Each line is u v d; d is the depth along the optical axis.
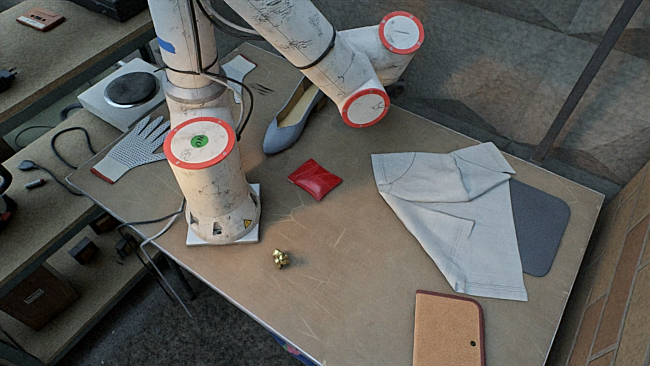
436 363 0.675
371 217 0.863
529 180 0.911
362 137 0.998
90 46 0.970
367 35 0.721
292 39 0.543
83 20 1.037
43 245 1.069
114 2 0.978
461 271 0.781
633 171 0.911
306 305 0.753
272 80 1.132
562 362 0.711
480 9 0.878
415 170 0.931
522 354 0.695
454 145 0.977
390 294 0.762
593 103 0.855
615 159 0.905
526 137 1.015
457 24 0.923
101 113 1.291
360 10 1.039
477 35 0.911
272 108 1.066
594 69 0.735
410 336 0.717
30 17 1.033
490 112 1.015
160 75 1.372
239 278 0.788
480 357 0.679
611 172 0.936
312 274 0.789
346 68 0.608
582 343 0.671
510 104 0.978
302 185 0.906
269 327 0.732
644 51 0.752
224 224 0.785
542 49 0.854
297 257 0.811
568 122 0.912
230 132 0.704
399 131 1.007
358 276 0.785
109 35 0.995
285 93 1.099
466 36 0.926
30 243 1.073
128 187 0.924
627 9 0.648
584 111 0.874
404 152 0.965
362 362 0.693
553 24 0.810
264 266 0.802
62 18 1.034
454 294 0.760
